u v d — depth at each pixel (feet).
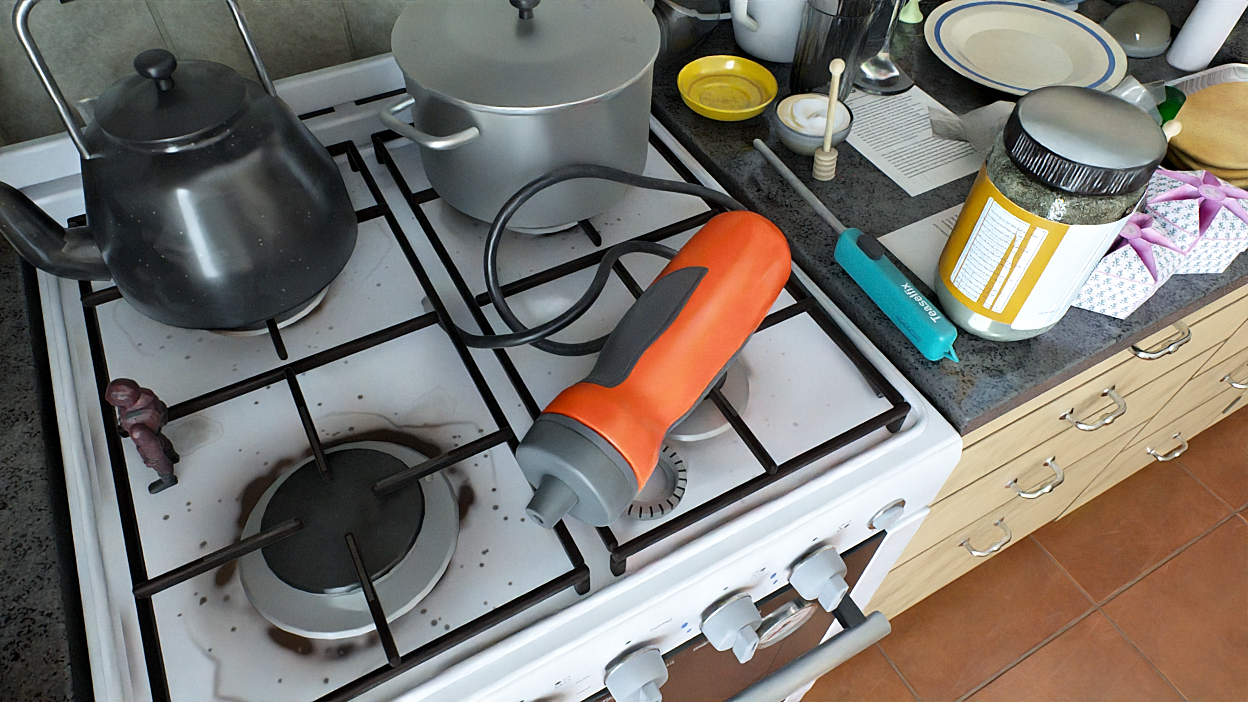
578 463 1.421
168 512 1.700
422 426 1.852
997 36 2.959
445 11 1.986
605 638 1.574
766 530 1.709
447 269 2.048
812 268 2.211
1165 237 2.039
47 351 2.084
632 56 1.917
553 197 2.017
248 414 1.862
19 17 1.440
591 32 1.938
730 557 1.670
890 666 4.314
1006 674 4.303
